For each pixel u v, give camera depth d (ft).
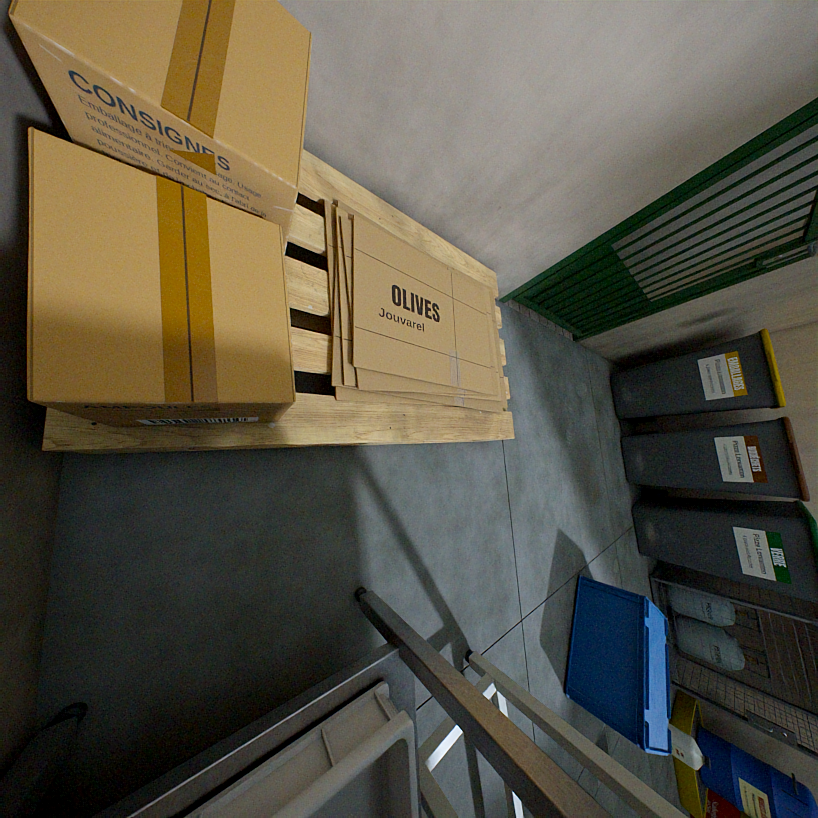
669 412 6.999
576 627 4.550
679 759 6.099
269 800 1.061
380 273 2.262
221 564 1.795
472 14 1.563
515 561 3.864
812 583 5.149
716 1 1.573
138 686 1.495
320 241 2.105
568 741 2.057
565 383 5.950
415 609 2.692
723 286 4.622
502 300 4.614
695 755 5.854
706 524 6.337
